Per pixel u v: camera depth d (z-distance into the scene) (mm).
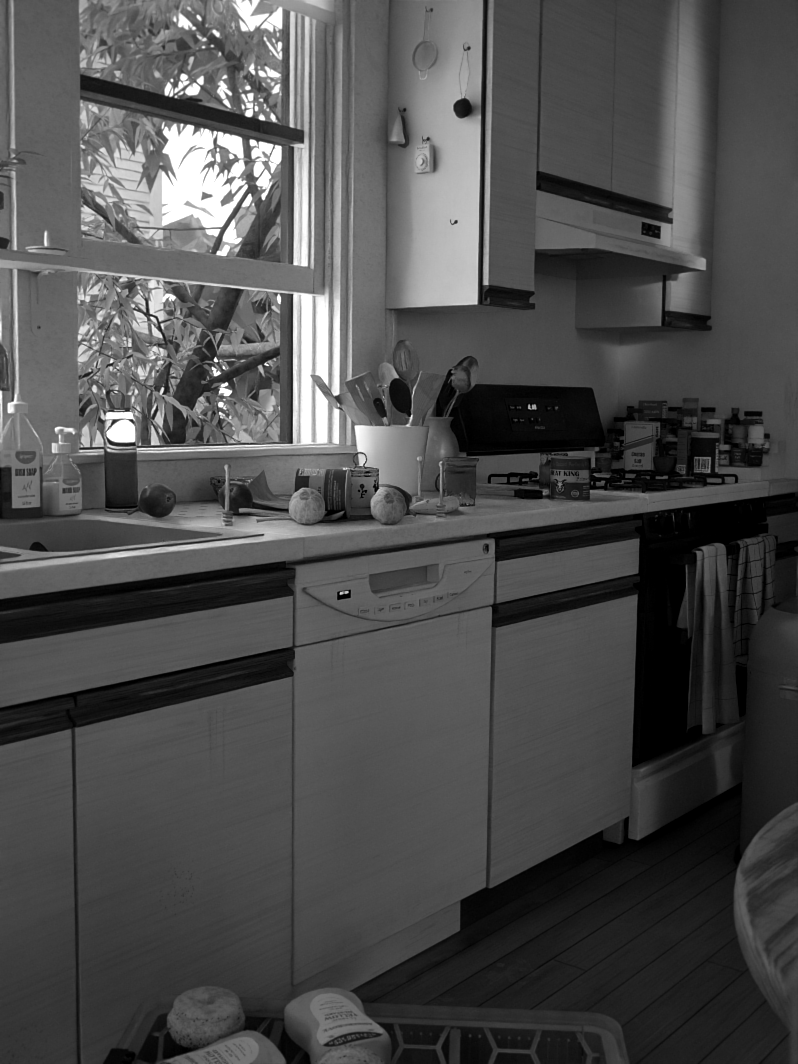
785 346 3892
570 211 3325
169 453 2677
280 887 2142
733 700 3266
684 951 2628
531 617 2705
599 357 4152
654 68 3620
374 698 2312
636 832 3148
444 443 3139
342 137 3090
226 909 2043
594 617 2926
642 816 3155
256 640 2052
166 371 5514
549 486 3033
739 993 2442
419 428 2955
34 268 2357
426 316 3406
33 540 2248
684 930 2734
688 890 2960
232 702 2019
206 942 2013
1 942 1706
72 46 2456
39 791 1737
